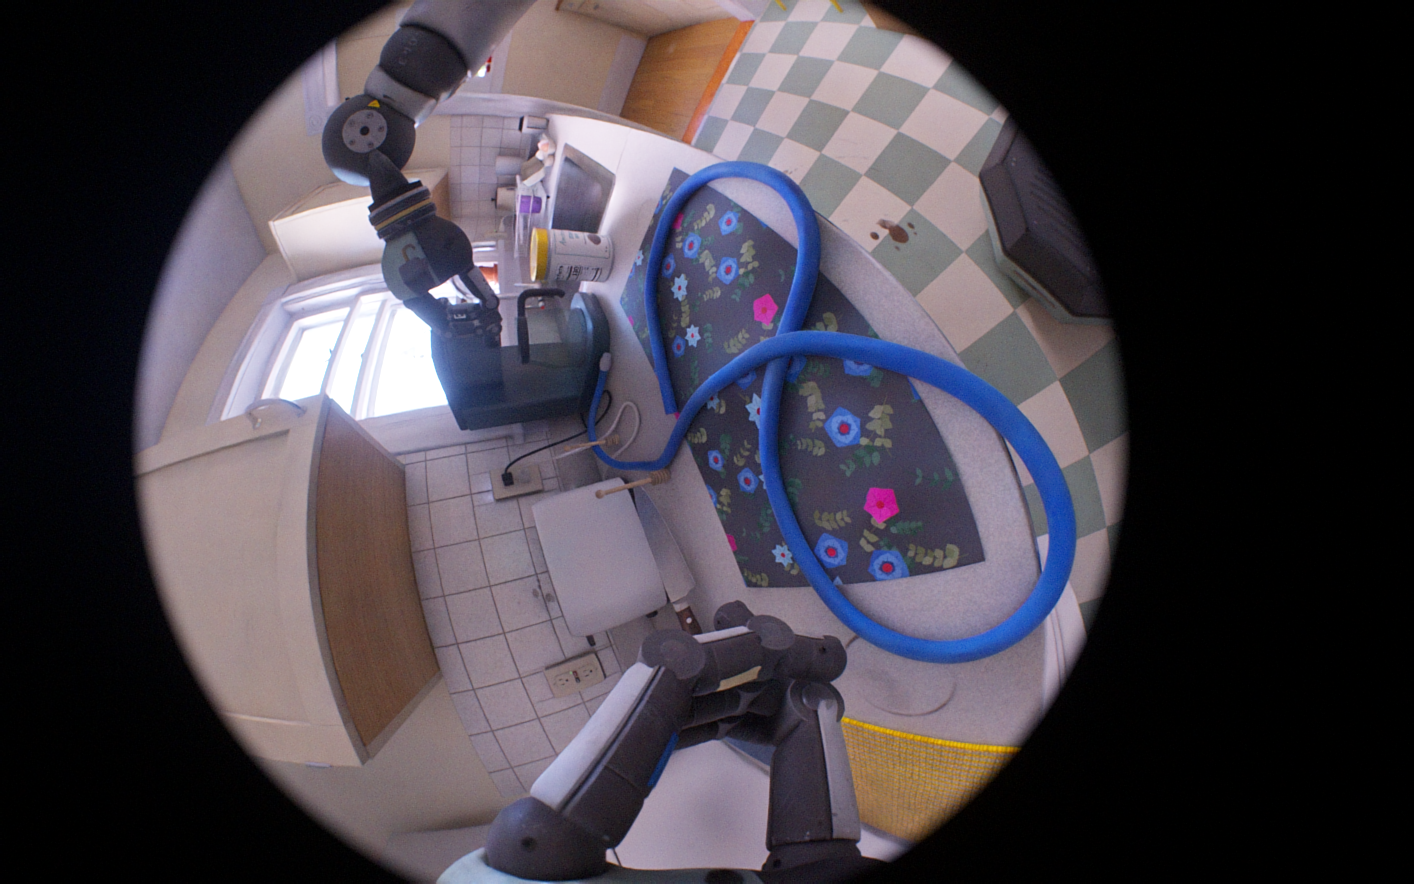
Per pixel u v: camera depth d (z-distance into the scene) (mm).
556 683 393
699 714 52
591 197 716
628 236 341
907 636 94
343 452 268
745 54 453
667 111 1058
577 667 424
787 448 190
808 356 160
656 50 808
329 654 125
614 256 393
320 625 133
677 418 321
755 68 480
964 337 384
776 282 166
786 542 184
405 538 421
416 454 522
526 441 642
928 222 356
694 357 272
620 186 327
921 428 99
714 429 265
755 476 225
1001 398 52
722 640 58
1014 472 51
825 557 164
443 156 719
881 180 414
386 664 206
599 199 730
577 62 926
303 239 421
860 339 110
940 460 89
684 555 360
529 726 338
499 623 432
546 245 337
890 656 105
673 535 380
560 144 570
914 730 64
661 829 154
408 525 451
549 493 603
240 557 100
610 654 472
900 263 492
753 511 232
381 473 382
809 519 177
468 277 207
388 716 149
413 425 538
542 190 767
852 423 139
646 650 54
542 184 857
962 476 79
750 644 56
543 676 406
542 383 549
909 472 107
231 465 126
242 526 115
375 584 267
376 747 99
